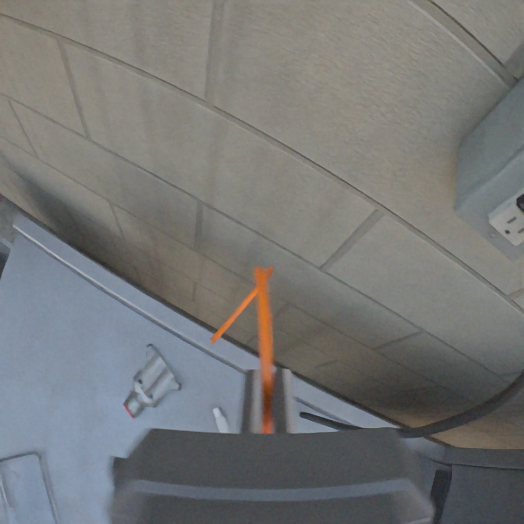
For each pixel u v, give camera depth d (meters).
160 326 0.484
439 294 0.479
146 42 0.340
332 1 0.233
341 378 1.144
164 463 0.118
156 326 0.483
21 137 0.691
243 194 0.505
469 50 0.207
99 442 0.438
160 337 0.481
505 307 0.421
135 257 1.044
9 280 0.457
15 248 0.468
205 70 0.344
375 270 0.510
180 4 0.287
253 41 0.293
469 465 0.423
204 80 0.356
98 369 0.457
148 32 0.328
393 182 0.354
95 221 0.938
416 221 0.383
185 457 0.120
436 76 0.238
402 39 0.230
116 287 0.462
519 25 0.170
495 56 0.198
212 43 0.312
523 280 0.359
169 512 0.104
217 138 0.427
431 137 0.285
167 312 0.467
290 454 0.121
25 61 0.444
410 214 0.379
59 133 0.595
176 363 0.477
